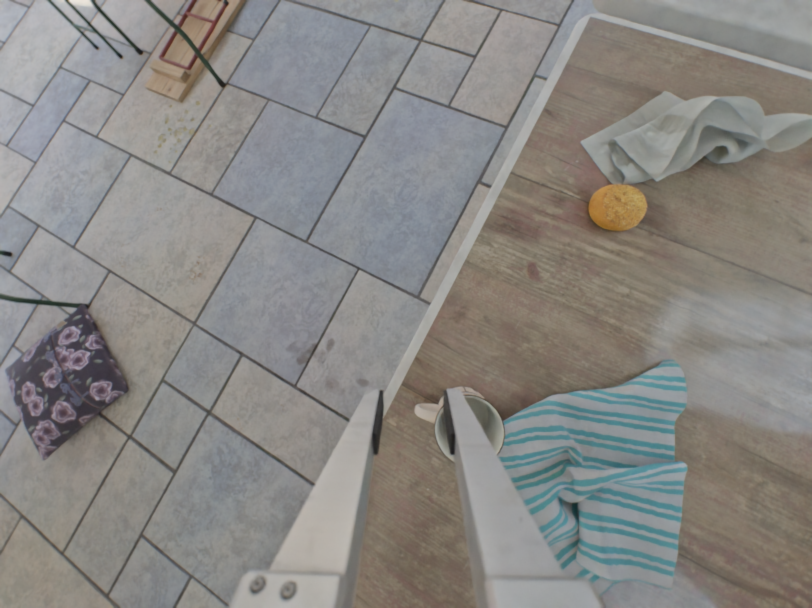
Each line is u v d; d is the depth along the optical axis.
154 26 1.718
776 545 0.377
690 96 0.483
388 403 0.471
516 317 0.465
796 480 0.385
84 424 1.328
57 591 1.262
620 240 0.462
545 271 0.470
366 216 1.346
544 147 0.503
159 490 1.273
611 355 0.439
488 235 0.491
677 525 0.393
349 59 1.498
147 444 1.314
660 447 0.410
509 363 0.456
